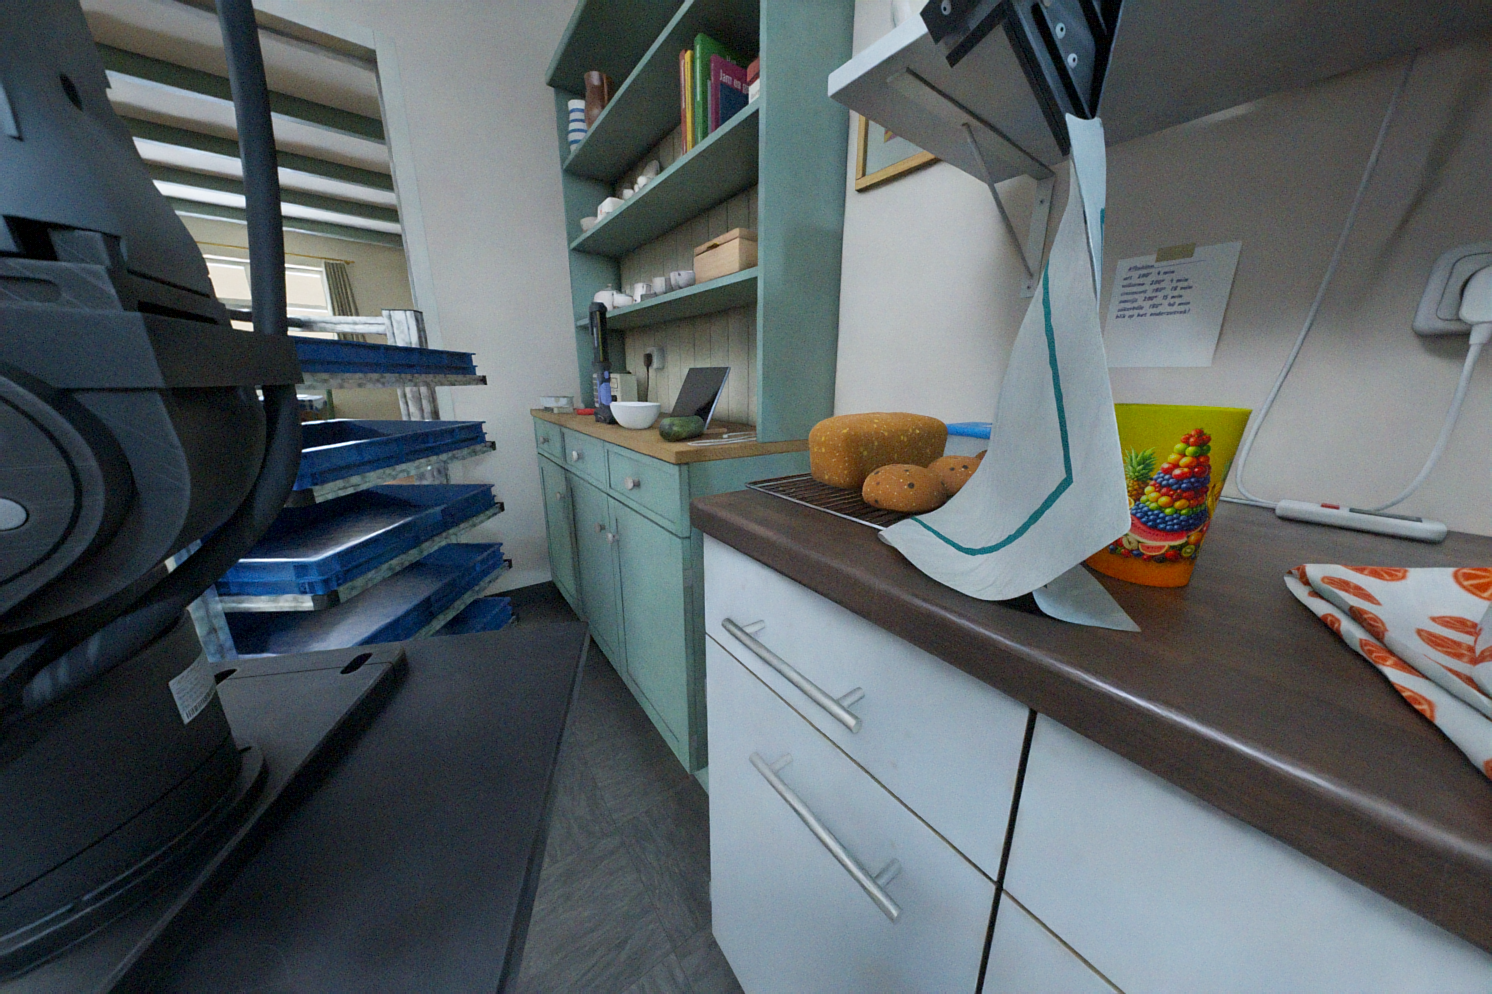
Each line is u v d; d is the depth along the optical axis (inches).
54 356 3.26
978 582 12.32
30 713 3.50
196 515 4.01
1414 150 18.25
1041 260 29.02
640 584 47.39
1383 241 19.11
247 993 3.90
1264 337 22.13
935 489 16.77
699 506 20.85
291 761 5.74
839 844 15.40
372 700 7.18
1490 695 7.53
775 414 40.80
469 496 47.76
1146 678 8.82
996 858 12.03
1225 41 17.06
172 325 3.72
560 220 74.71
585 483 57.74
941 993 14.30
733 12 40.49
